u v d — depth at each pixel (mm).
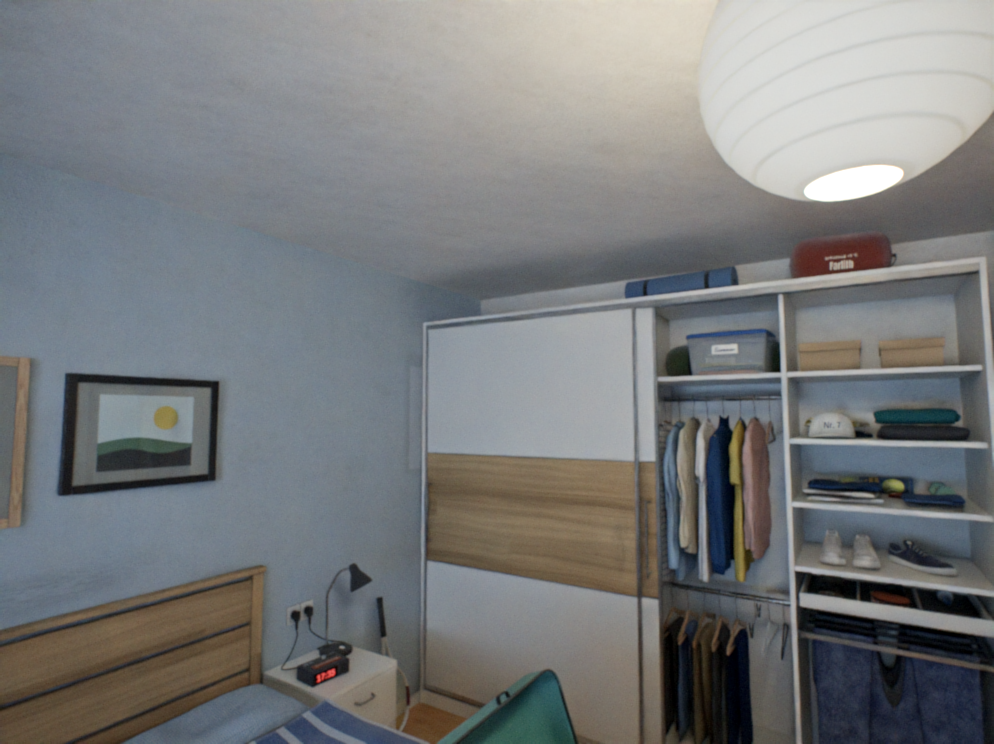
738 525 2483
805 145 750
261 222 2356
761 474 2730
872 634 2286
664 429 2815
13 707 1668
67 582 1830
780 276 2919
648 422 2637
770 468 2868
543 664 2819
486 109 1489
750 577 2886
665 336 3121
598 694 2655
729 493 2770
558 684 1489
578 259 2917
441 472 3246
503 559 2984
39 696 1729
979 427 2130
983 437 2071
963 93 675
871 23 648
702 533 2553
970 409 2281
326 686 2259
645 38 1210
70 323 1868
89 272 1921
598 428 2741
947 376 2363
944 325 2525
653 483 2606
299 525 2594
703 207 2191
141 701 1961
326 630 2593
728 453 2747
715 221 2348
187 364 2190
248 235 2437
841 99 692
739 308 2850
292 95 1424
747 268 3008
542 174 1890
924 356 2162
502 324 3083
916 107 680
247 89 1397
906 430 2186
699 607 3011
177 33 1193
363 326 2987
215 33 1193
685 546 2583
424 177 1913
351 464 2875
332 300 2816
